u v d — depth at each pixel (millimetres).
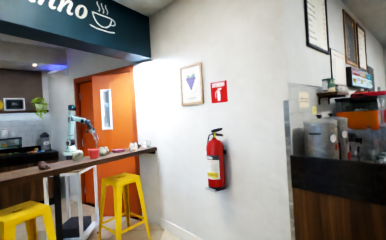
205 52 2194
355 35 3098
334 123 1501
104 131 3258
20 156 3547
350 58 2893
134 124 3087
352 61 2960
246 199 1910
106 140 3253
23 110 3957
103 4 2341
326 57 2252
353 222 1336
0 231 1544
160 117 2801
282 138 1657
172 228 2684
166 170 2750
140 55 2748
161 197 2852
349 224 1351
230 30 1965
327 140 1489
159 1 2521
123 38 2540
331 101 2276
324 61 2204
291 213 1627
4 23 1675
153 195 2948
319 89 2049
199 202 2339
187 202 2481
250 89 1840
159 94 2798
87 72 3677
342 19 2737
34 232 1947
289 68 1652
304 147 1758
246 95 1870
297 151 1666
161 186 2843
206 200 2262
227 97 2014
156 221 2931
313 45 1958
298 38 1789
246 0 1836
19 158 3538
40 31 1858
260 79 1770
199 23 2239
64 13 1997
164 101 2726
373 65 4082
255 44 1791
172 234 2675
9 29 1785
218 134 1959
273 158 1715
